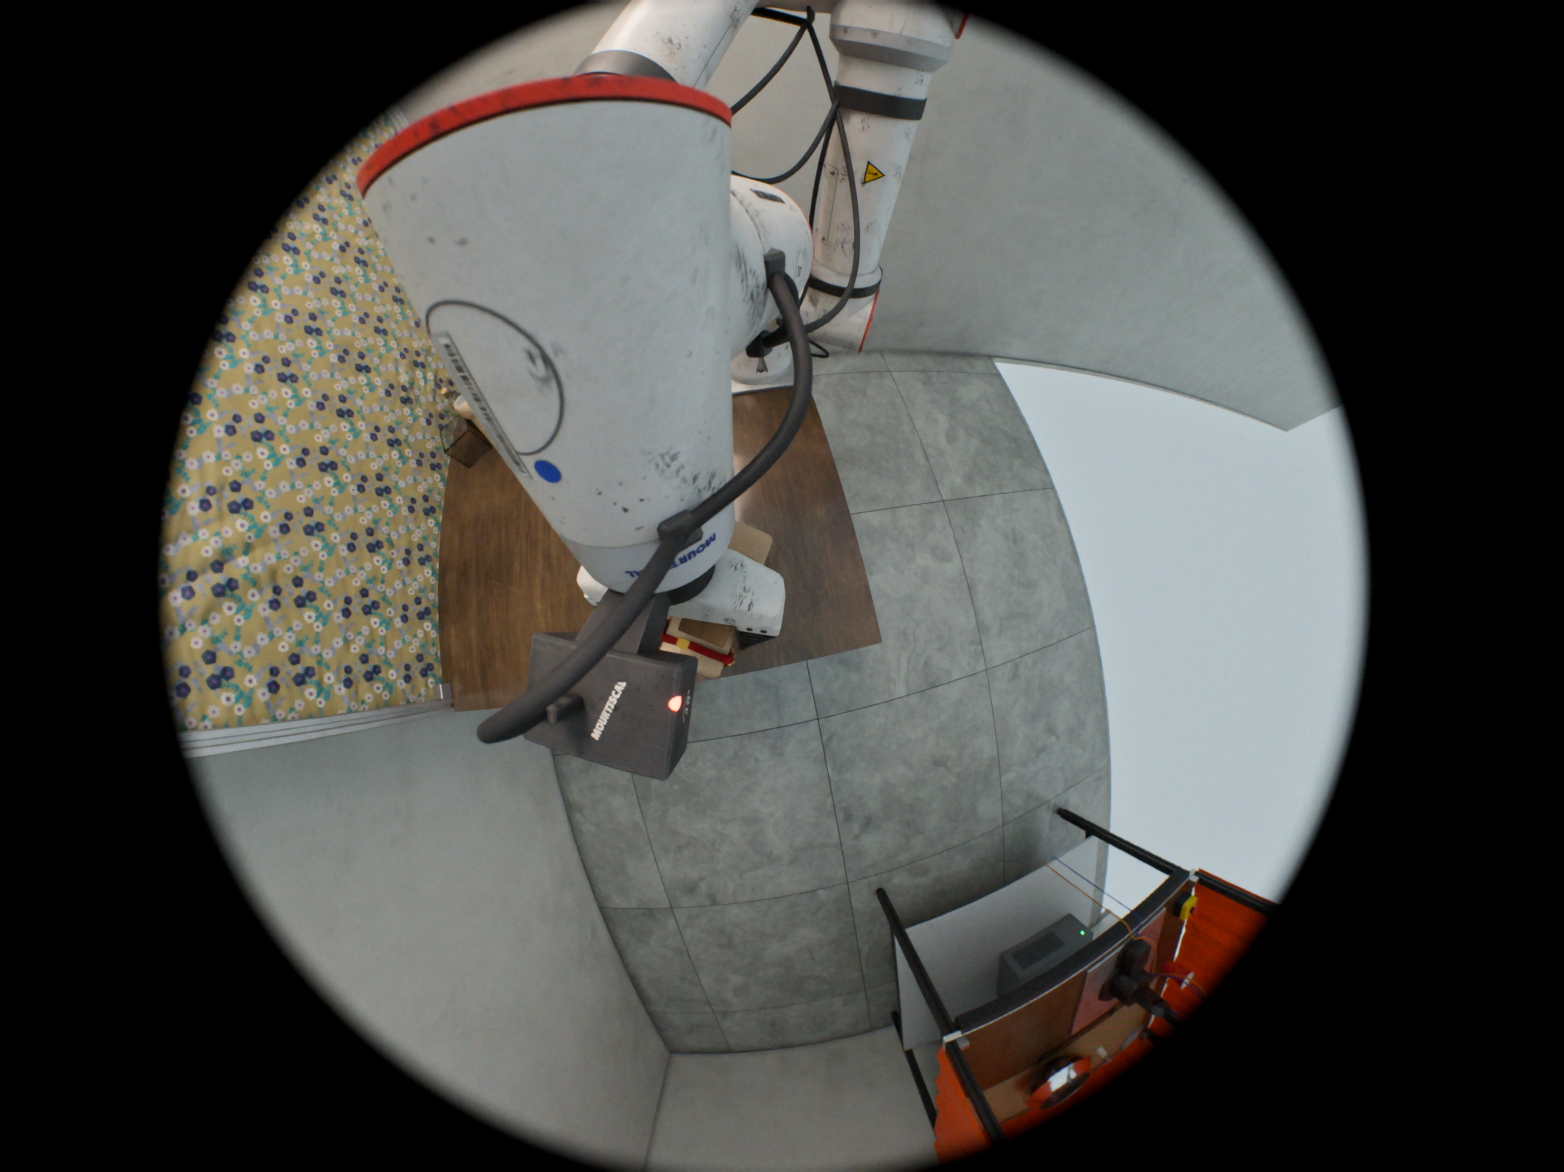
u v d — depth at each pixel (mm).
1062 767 1116
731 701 1182
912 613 1243
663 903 1021
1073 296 988
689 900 1027
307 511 235
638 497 81
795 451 546
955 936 787
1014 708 1172
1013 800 1097
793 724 1169
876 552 1284
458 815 604
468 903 496
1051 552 1296
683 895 1031
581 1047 479
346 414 286
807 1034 858
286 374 166
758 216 69
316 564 250
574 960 718
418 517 462
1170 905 372
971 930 789
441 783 592
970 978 734
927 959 770
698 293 51
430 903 398
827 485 535
